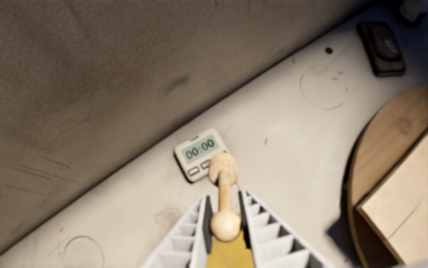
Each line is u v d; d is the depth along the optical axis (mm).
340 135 457
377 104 466
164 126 454
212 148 453
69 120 293
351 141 452
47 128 279
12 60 186
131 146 440
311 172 443
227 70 424
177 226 98
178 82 371
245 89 499
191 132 484
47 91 238
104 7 206
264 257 78
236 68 436
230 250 401
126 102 336
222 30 330
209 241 97
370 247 362
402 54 493
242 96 495
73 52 223
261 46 422
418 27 510
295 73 500
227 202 119
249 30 365
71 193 441
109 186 469
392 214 310
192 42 317
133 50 270
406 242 297
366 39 490
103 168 441
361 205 323
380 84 478
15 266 437
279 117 477
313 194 432
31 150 288
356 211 381
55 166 347
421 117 412
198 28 301
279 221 90
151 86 341
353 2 476
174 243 90
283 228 87
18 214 379
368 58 496
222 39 347
